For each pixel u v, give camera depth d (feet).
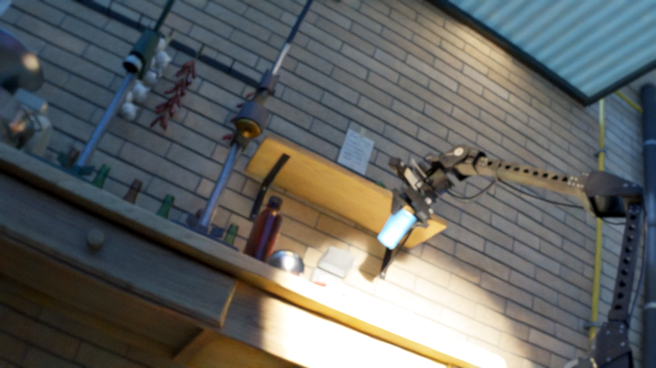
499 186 7.505
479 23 8.242
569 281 7.609
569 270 7.672
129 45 5.437
